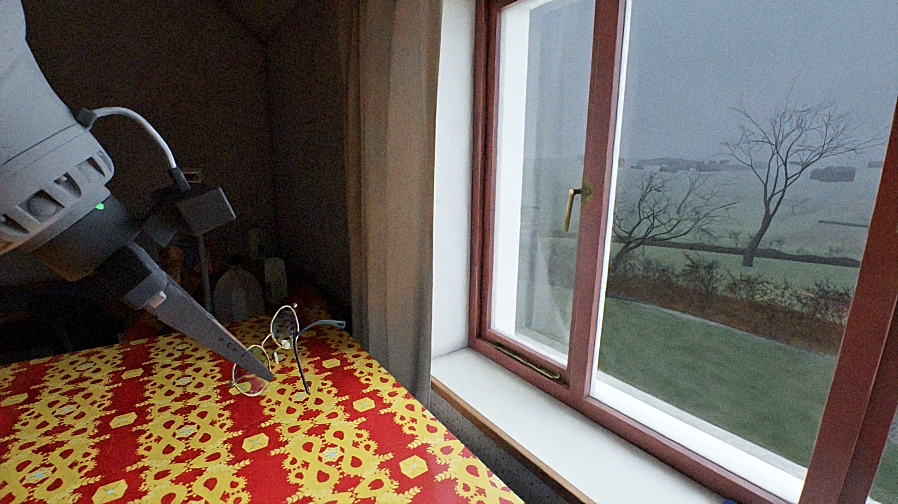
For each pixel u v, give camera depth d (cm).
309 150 194.0
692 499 73.9
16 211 20.7
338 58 150.7
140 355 91.7
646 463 83.4
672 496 74.7
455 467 59.3
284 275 175.6
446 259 125.4
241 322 112.5
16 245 22.1
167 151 27.5
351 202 113.3
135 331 128.0
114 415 69.3
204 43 227.4
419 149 91.9
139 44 209.6
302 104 195.1
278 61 224.1
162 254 161.6
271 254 171.7
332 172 170.5
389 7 95.8
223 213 27.1
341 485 55.5
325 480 56.3
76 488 52.9
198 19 223.4
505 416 99.6
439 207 120.1
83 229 24.2
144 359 89.8
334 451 62.2
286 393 77.9
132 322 152.3
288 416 70.7
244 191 255.3
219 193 26.8
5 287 191.0
